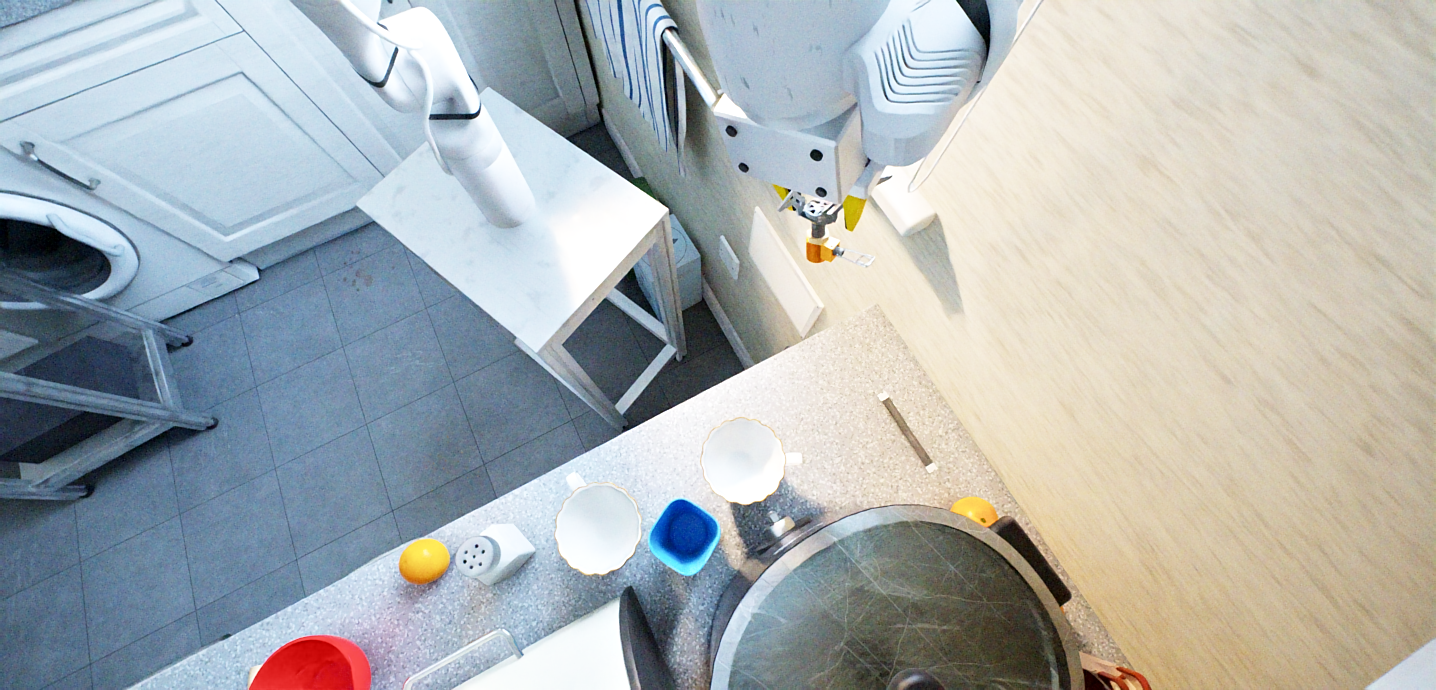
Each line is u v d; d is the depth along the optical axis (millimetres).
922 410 610
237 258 1667
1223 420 323
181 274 1573
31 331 1501
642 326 1640
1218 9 238
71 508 1516
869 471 589
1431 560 260
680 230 1404
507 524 565
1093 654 523
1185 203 287
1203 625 414
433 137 653
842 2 158
